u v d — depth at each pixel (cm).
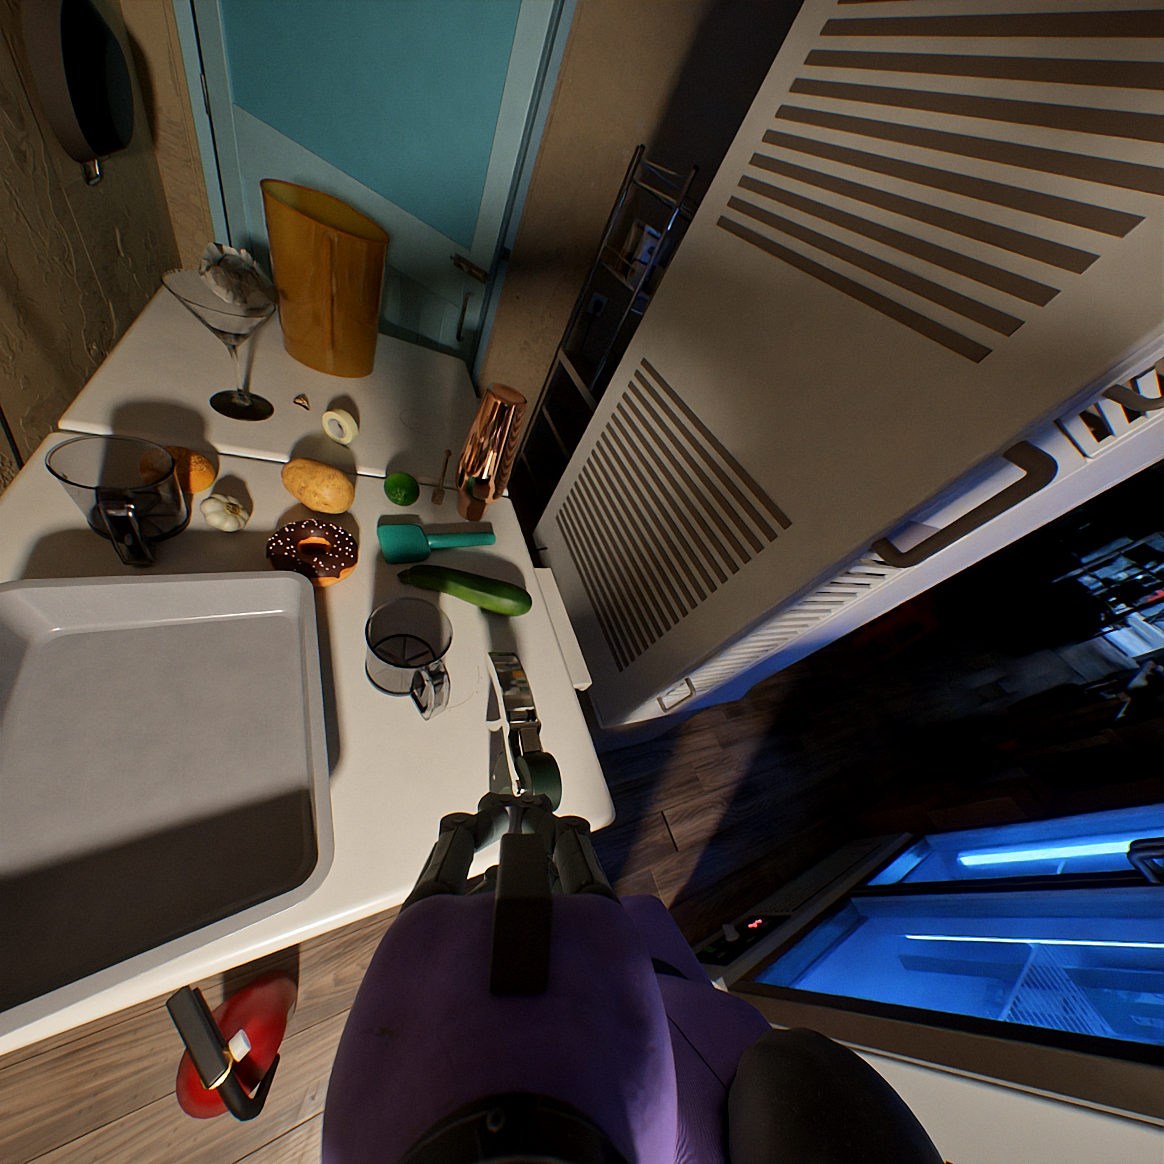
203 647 39.2
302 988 82.5
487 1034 8.2
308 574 45.6
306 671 37.4
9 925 25.0
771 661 81.1
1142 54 28.4
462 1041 8.1
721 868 138.4
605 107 135.0
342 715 40.9
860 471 43.5
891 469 41.1
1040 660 483.3
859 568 50.4
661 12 122.2
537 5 85.3
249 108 110.7
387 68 98.3
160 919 27.6
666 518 69.4
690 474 65.0
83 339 85.4
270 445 60.3
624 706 79.1
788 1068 22.4
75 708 32.6
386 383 85.9
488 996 8.8
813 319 48.2
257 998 58.6
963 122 36.7
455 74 95.9
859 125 44.0
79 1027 69.4
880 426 42.0
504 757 38.8
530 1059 7.9
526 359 196.7
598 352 204.8
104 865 28.1
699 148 151.0
